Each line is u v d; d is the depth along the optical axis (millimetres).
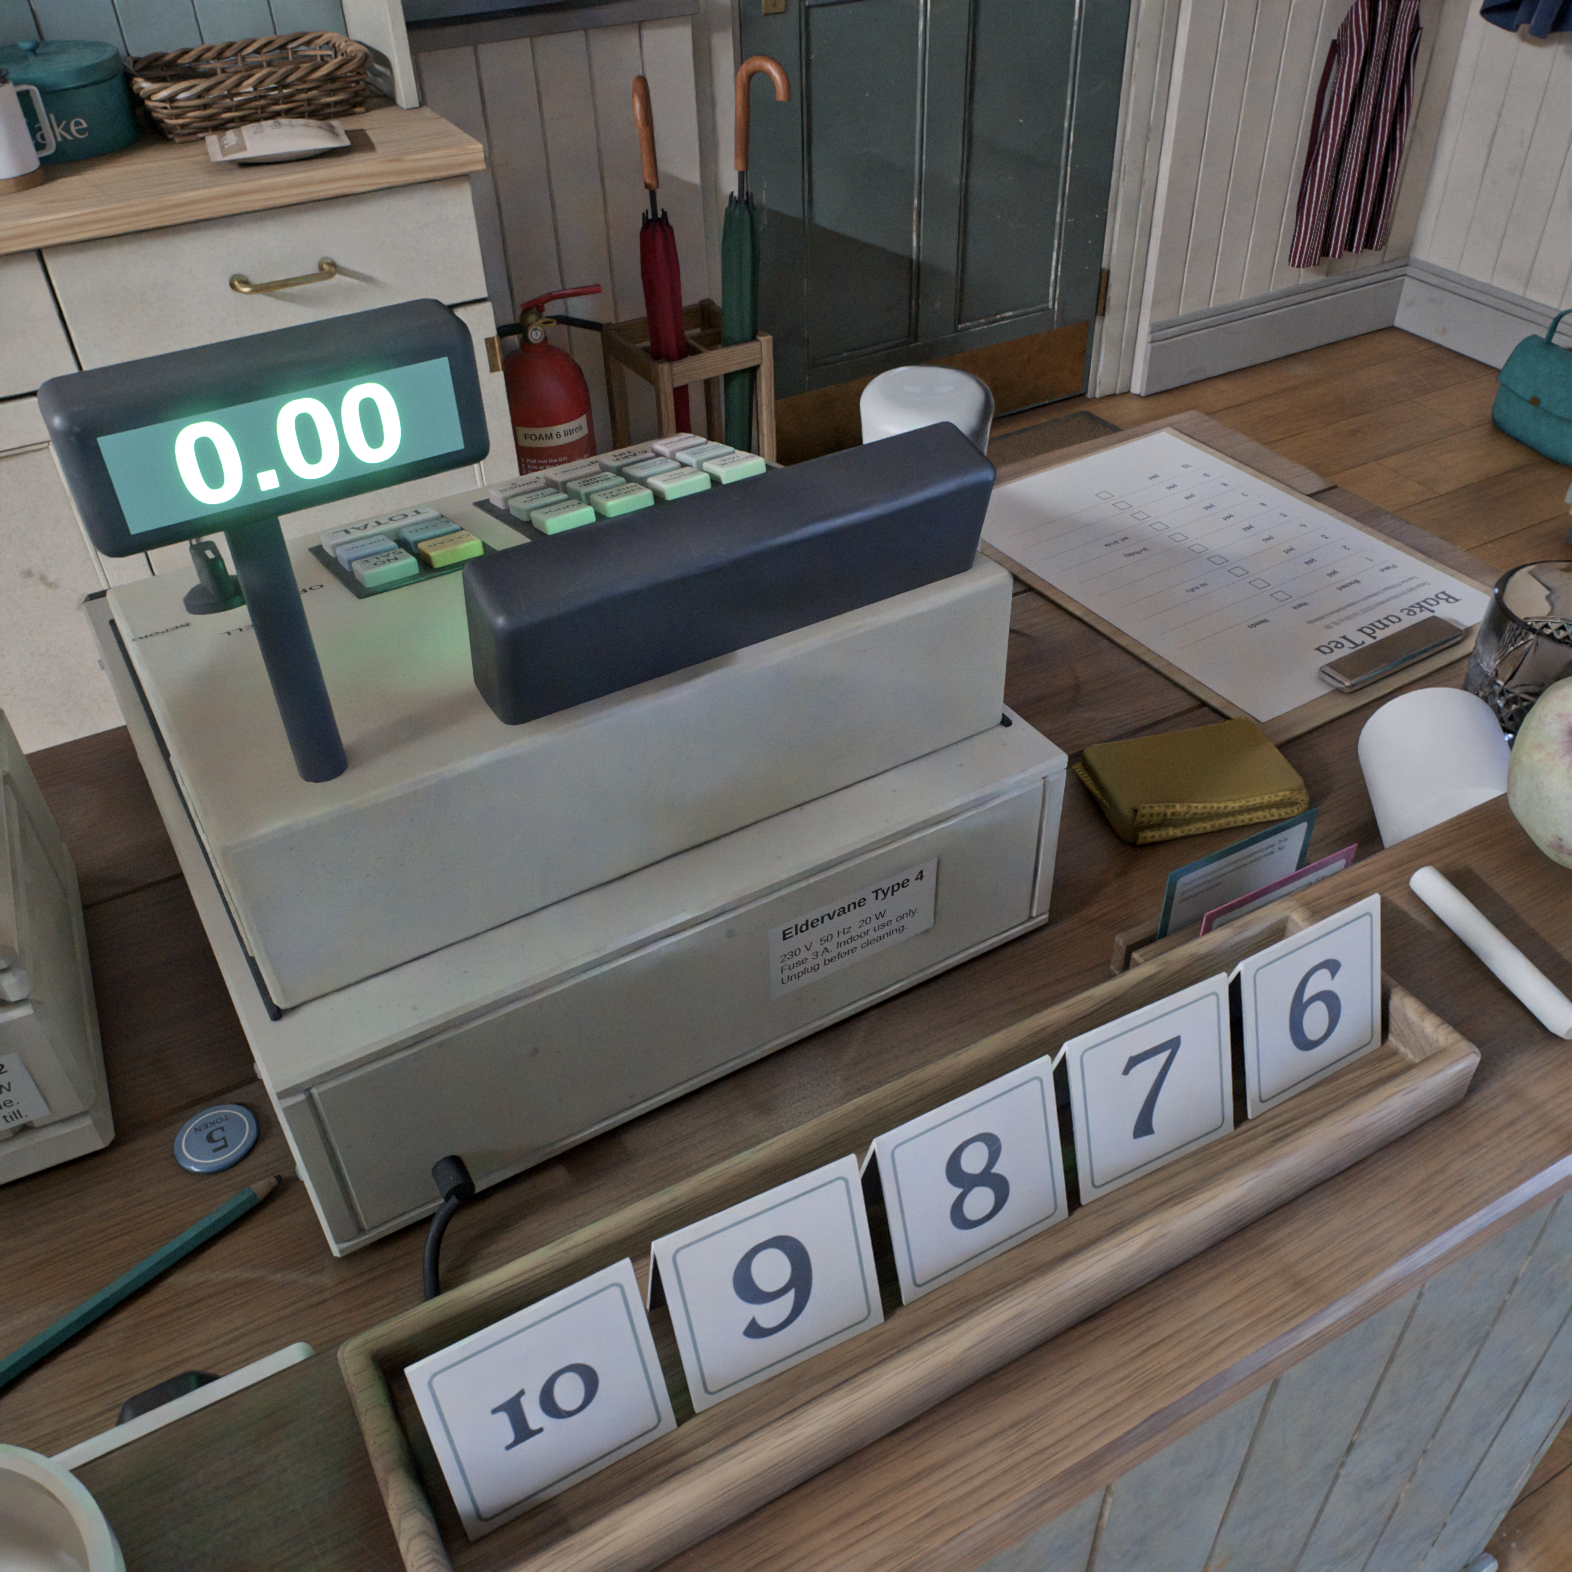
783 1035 597
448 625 558
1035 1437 331
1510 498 2871
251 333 1800
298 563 664
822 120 2605
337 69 1858
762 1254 323
